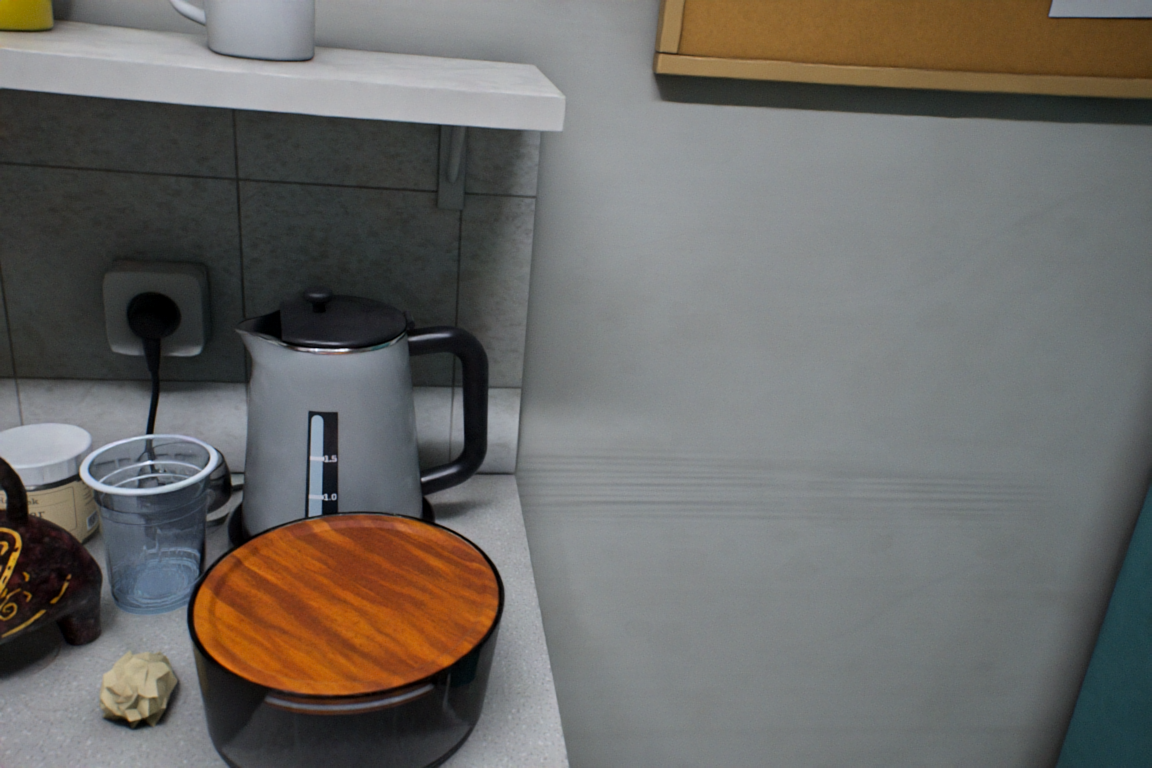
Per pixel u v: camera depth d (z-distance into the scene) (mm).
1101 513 1197
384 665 629
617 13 902
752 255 1011
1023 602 1236
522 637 807
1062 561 1218
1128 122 1011
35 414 964
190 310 907
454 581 716
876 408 1101
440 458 1040
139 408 975
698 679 1217
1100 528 1206
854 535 1165
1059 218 1041
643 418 1067
